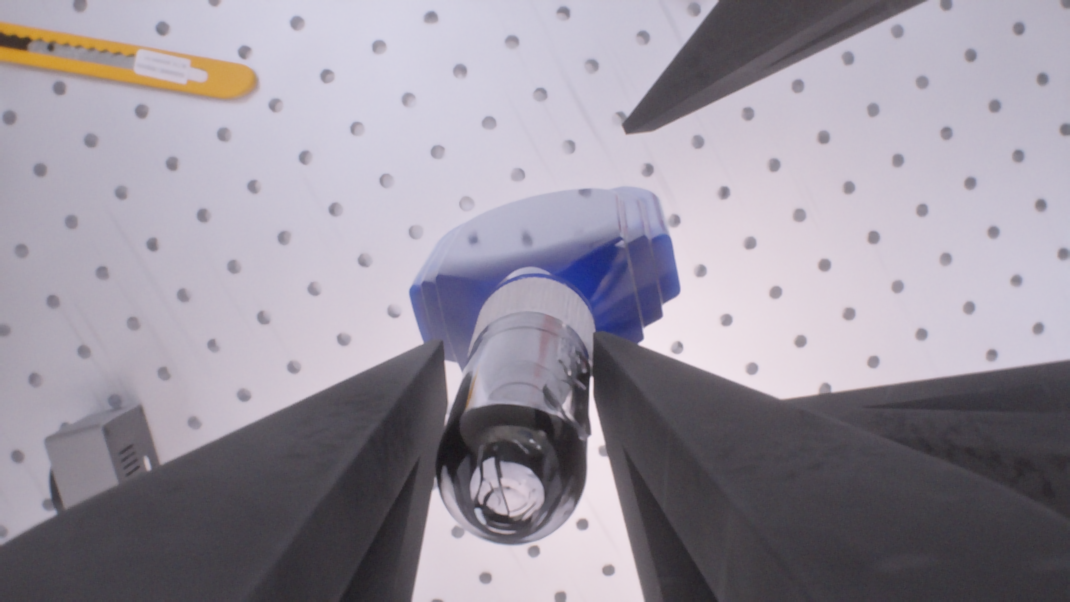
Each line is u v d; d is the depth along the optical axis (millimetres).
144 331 386
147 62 366
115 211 380
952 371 408
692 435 74
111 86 374
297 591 59
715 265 397
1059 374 109
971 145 397
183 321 387
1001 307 406
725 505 62
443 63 381
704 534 69
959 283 403
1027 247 403
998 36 392
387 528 93
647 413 85
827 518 58
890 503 59
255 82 374
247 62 376
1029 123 397
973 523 55
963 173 398
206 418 392
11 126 374
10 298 382
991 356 413
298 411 84
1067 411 107
